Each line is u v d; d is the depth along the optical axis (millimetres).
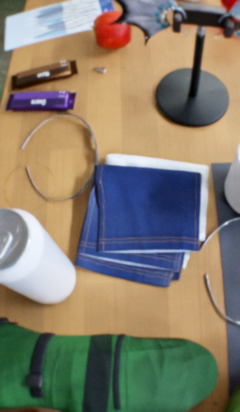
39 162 519
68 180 506
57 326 435
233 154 506
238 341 414
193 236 453
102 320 435
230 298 434
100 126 535
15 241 301
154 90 554
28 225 301
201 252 459
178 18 382
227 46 584
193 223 458
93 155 518
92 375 332
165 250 447
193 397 338
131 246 451
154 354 360
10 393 331
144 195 471
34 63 592
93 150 521
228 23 376
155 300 440
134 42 596
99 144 524
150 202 468
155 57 580
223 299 435
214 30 600
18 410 394
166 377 342
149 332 427
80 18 628
